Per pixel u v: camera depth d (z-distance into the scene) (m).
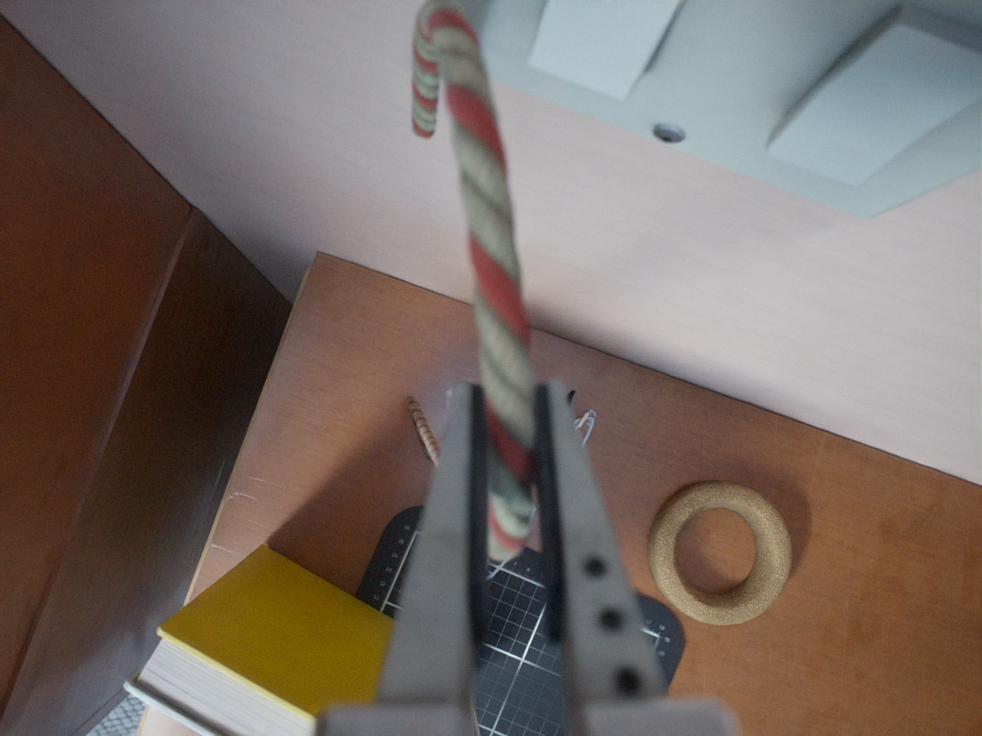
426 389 0.558
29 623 0.524
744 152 0.192
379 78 0.240
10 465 0.424
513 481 0.107
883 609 0.575
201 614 0.356
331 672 0.379
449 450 0.100
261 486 0.545
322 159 0.342
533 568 0.554
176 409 0.667
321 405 0.552
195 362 0.674
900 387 0.390
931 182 0.177
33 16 0.289
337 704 0.345
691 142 0.196
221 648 0.332
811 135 0.160
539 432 0.103
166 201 0.507
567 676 0.088
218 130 0.352
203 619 0.351
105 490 0.567
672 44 0.158
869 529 0.578
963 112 0.148
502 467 0.106
